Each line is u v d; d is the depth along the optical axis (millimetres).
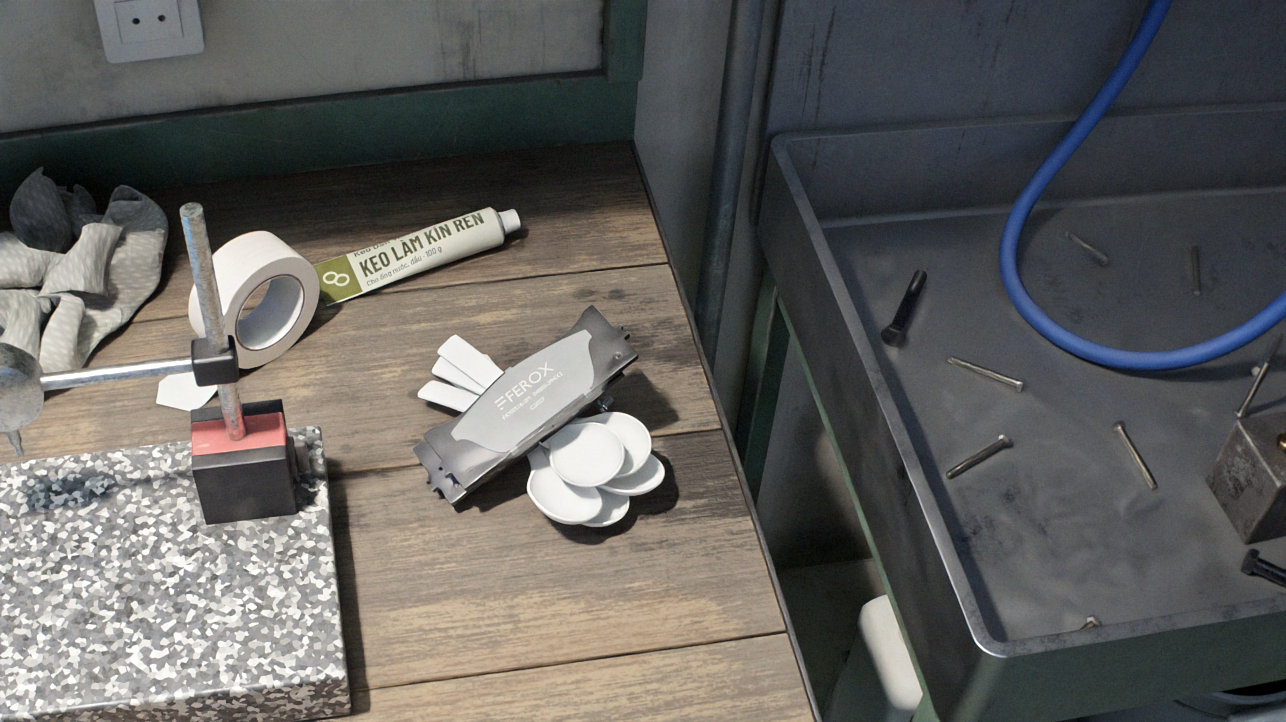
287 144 1205
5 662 876
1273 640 1011
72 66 1118
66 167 1182
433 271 1157
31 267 1080
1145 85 1309
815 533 1819
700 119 1296
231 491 921
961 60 1257
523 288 1146
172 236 1181
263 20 1118
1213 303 1314
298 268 1057
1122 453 1198
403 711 913
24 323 1035
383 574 977
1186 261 1349
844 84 1259
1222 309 1309
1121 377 1252
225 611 902
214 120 1173
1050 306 1305
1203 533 1147
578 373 989
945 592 1004
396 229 1187
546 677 930
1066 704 1025
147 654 882
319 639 891
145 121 1163
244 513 940
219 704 877
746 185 1365
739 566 985
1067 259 1345
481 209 1203
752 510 1013
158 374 861
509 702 918
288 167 1223
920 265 1335
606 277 1155
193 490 961
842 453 1192
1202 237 1371
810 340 1240
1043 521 1153
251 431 920
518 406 991
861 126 1297
